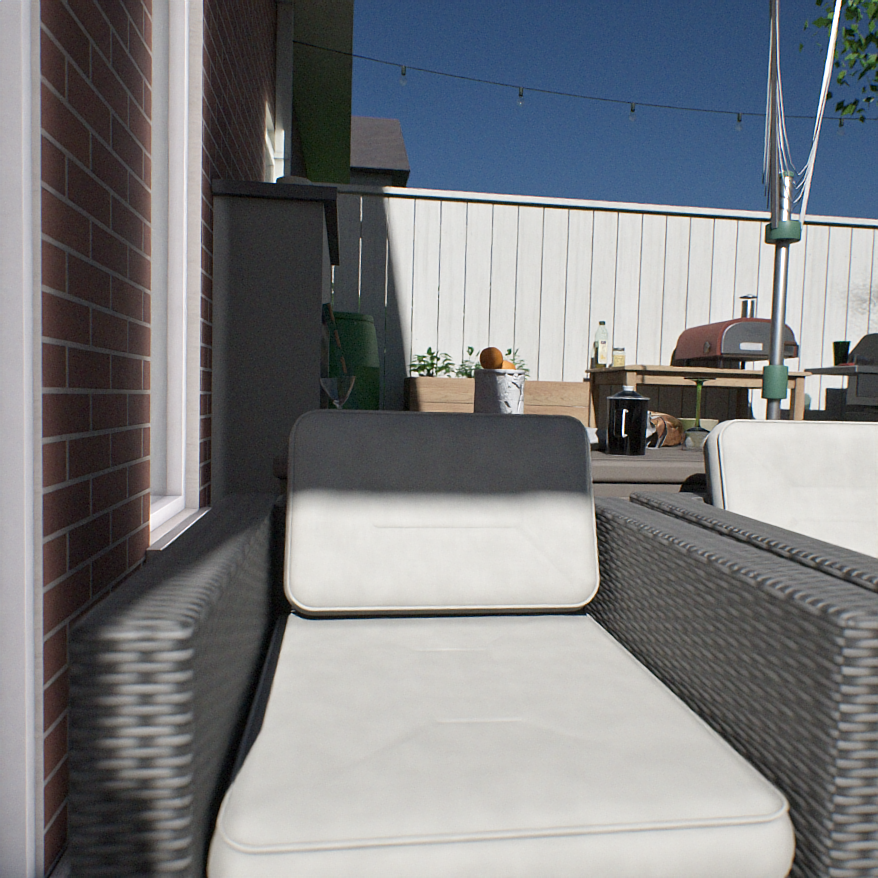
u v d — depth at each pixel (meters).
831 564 0.776
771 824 0.603
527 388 3.833
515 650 0.956
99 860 0.513
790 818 0.642
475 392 1.808
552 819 0.588
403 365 4.177
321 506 1.048
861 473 1.255
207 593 0.595
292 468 1.063
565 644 0.970
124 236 1.322
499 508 1.089
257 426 2.236
